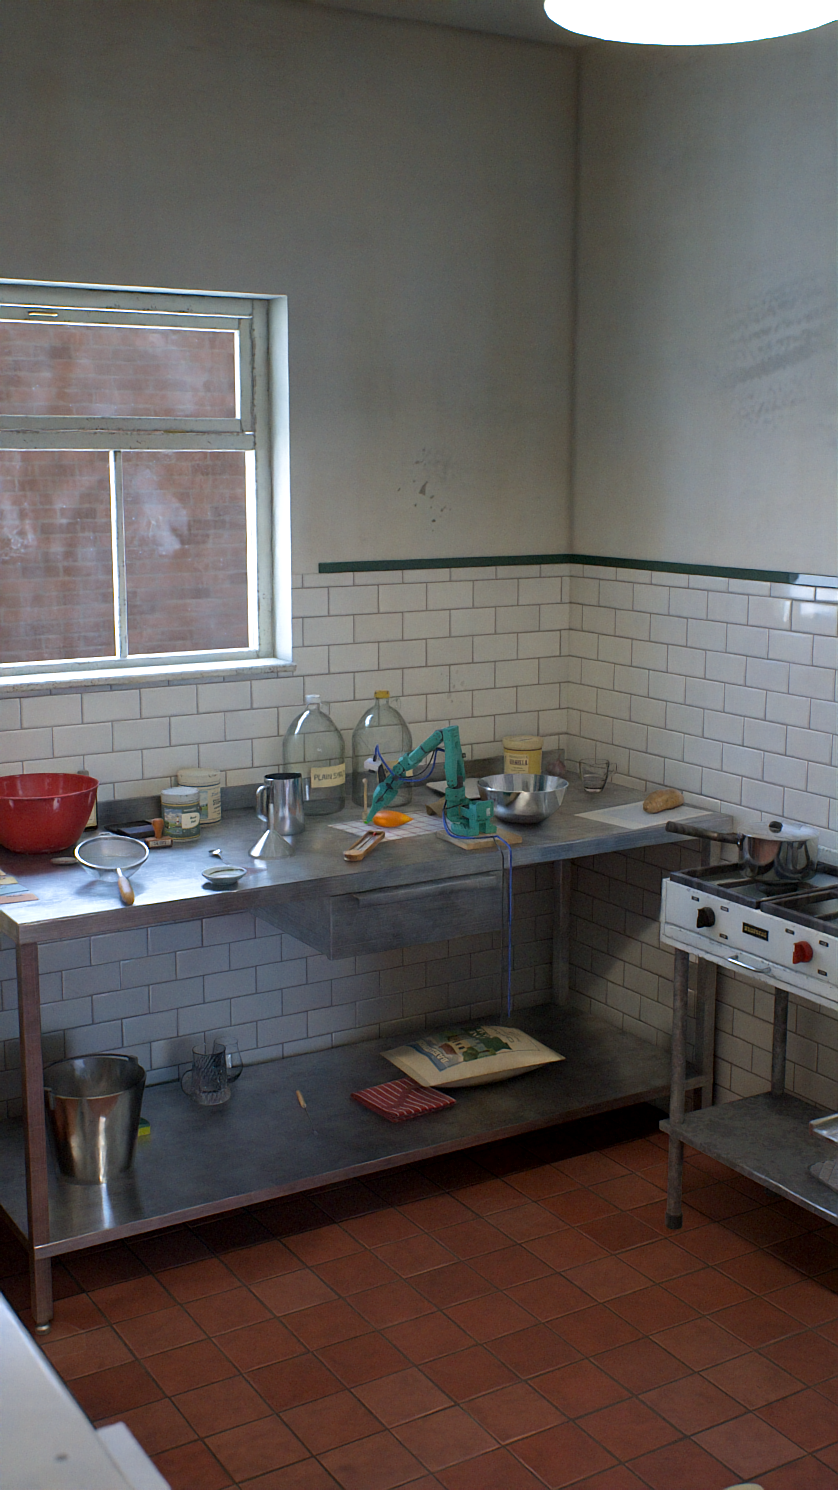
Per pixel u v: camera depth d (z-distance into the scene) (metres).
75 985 4.020
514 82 4.294
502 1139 4.304
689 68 4.021
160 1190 3.553
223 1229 3.798
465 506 4.414
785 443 3.854
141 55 3.759
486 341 4.369
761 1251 3.698
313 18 3.969
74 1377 3.188
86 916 3.214
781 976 3.361
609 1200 3.952
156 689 4.014
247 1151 3.754
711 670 4.148
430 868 3.632
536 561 4.557
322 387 4.132
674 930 3.647
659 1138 4.310
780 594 3.910
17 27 3.603
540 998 4.810
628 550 4.398
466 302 4.318
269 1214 3.874
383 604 4.320
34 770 3.880
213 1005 4.233
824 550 3.777
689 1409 3.083
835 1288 3.534
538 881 4.739
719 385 4.032
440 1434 3.002
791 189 3.764
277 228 4.002
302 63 3.971
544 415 4.505
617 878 4.569
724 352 4.005
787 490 3.862
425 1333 3.349
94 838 3.497
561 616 4.638
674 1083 3.742
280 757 4.227
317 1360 3.248
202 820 3.956
